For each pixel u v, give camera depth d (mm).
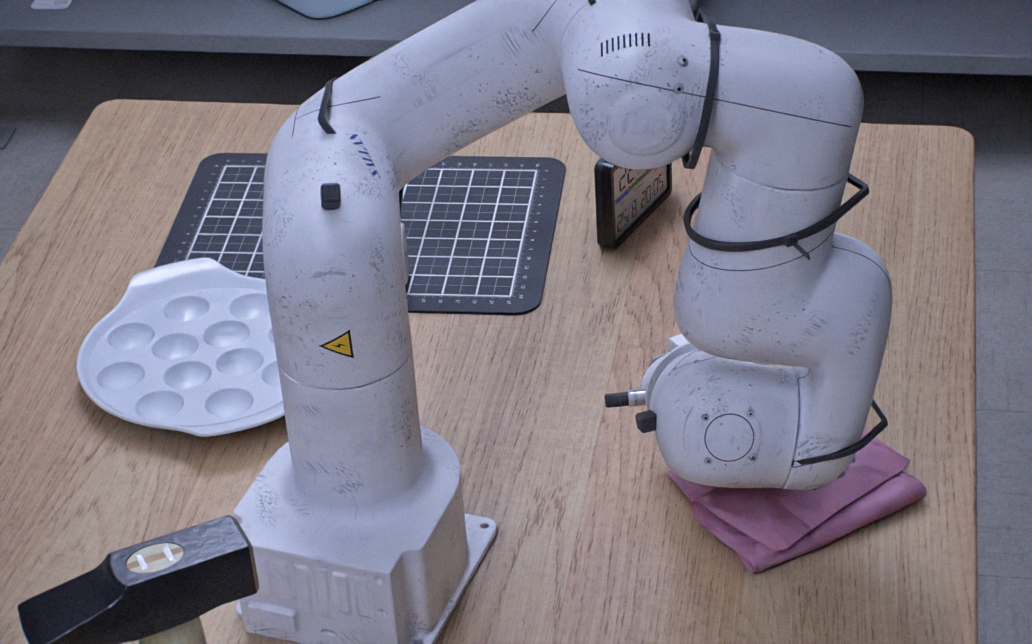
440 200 1806
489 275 1716
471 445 1553
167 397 1598
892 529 1460
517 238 1755
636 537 1466
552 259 1733
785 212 1274
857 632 1384
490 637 1397
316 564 1354
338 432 1340
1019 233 3095
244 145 1896
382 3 3307
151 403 1596
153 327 1661
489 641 1394
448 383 1611
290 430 1366
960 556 1436
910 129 1863
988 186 3195
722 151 1271
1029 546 2576
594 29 1256
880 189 1791
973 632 1379
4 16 3334
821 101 1243
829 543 1452
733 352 1336
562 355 1632
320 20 3274
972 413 1554
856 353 1331
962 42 3126
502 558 1456
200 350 1634
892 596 1409
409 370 1349
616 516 1484
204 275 1702
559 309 1679
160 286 1694
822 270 1315
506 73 1356
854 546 1449
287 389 1343
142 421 1560
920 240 1729
